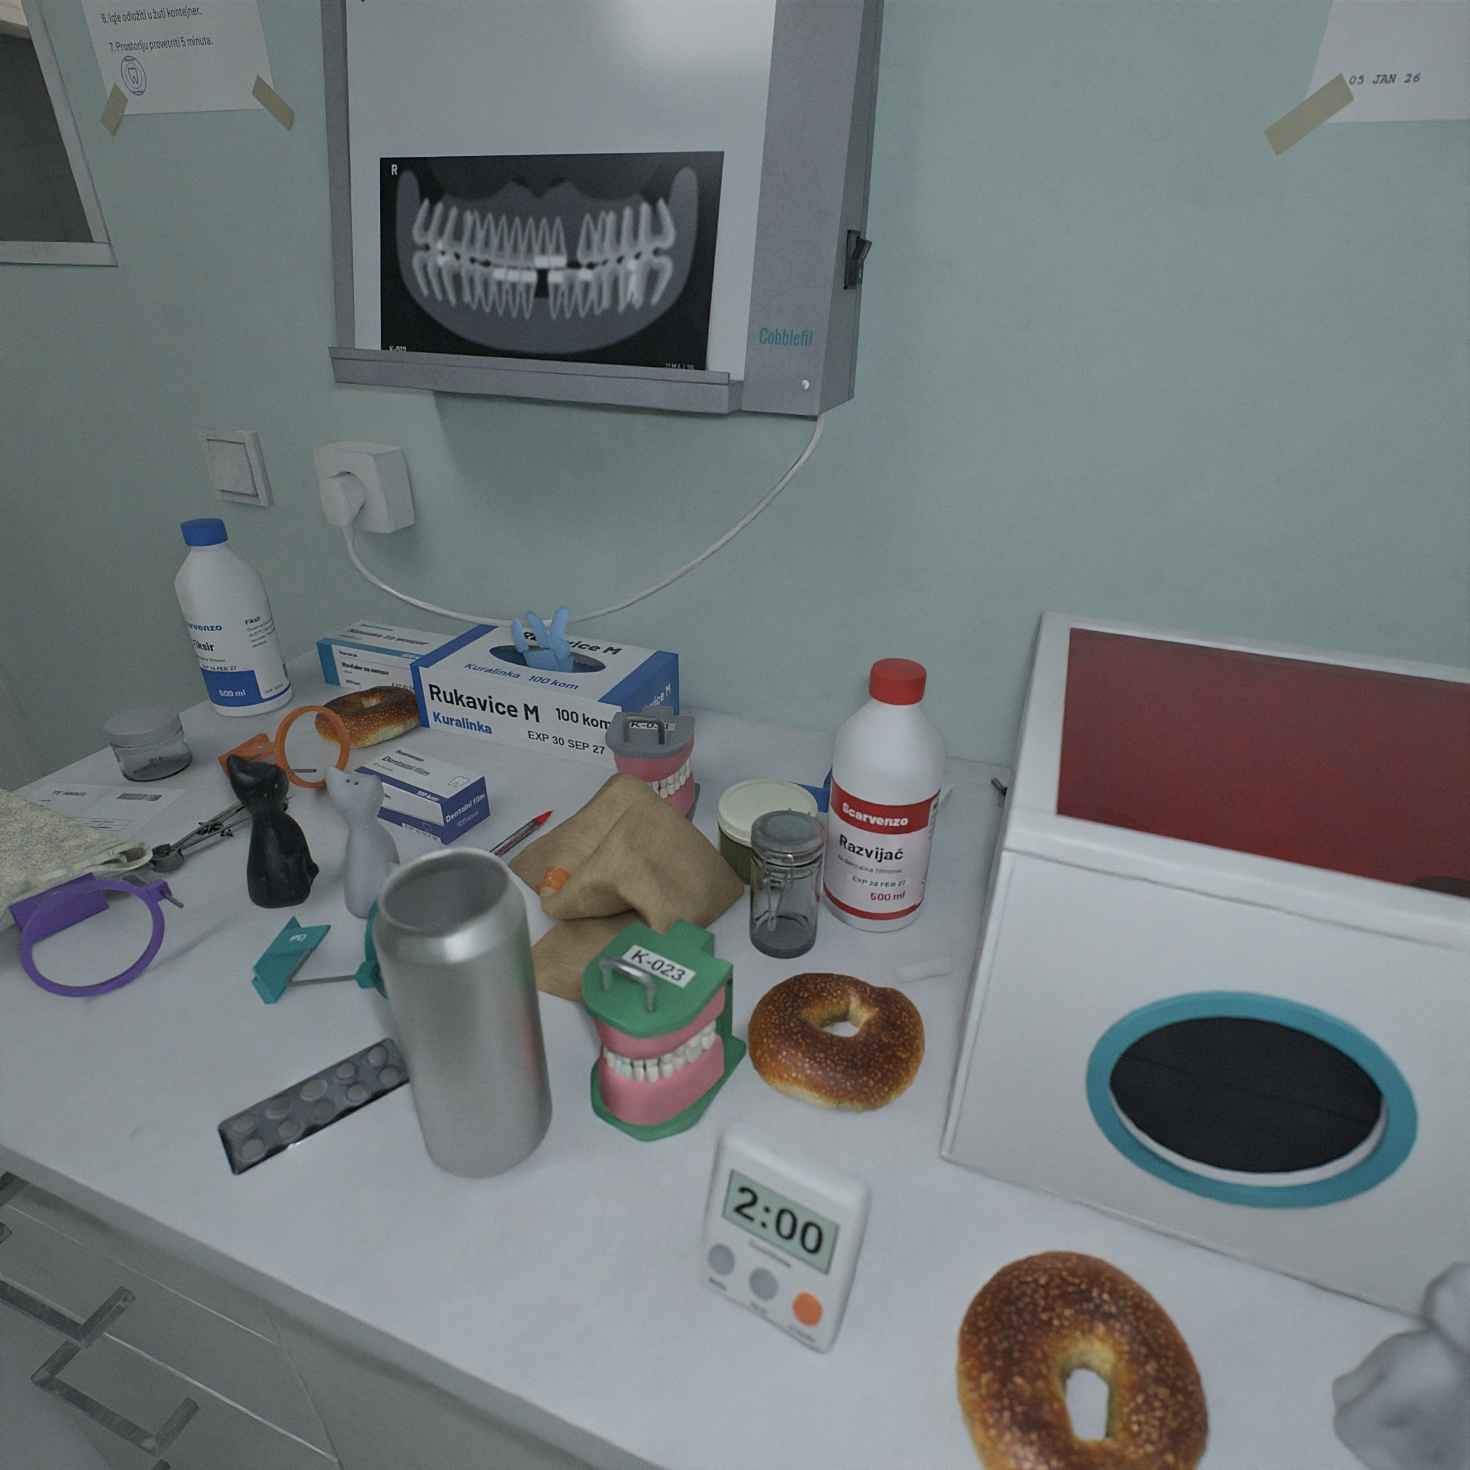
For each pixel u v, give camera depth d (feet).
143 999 1.736
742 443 2.468
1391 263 1.798
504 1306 1.240
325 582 3.299
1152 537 2.198
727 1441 1.104
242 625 2.678
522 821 2.320
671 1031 1.367
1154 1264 1.314
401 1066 1.604
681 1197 1.392
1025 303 2.064
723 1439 1.105
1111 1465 1.030
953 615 2.478
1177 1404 1.075
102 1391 2.512
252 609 2.690
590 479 2.694
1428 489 1.950
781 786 2.192
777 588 2.636
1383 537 2.022
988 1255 1.320
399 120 2.184
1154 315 1.984
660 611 2.823
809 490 2.461
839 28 1.790
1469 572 1.994
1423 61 1.648
